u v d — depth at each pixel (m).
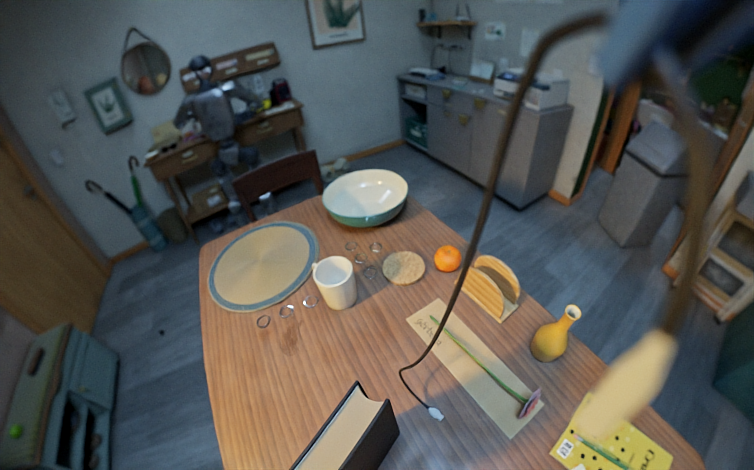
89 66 1.096
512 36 1.680
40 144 1.092
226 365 0.473
